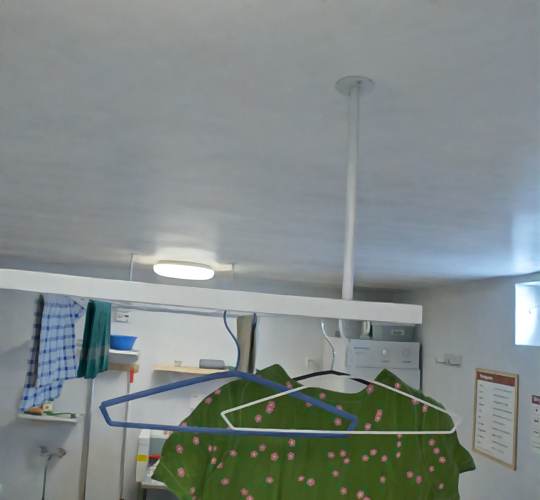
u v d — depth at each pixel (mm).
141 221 1724
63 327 1499
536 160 837
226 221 1615
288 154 931
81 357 1955
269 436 761
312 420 789
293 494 756
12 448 3441
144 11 503
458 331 2979
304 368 3896
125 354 3695
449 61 555
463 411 2800
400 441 798
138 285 542
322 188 1144
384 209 1294
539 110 649
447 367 3060
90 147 961
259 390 784
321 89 659
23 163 1097
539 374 2181
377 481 772
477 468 2572
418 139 802
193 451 749
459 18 472
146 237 2082
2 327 3574
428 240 1674
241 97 702
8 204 1585
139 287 541
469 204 1171
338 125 776
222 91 686
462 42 513
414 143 821
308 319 3966
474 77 584
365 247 1917
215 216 1548
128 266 3503
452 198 1133
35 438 3481
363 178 1042
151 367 3711
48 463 3466
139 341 3729
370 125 764
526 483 2160
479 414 2620
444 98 648
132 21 522
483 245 1685
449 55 542
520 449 2239
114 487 3516
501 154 828
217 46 568
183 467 732
